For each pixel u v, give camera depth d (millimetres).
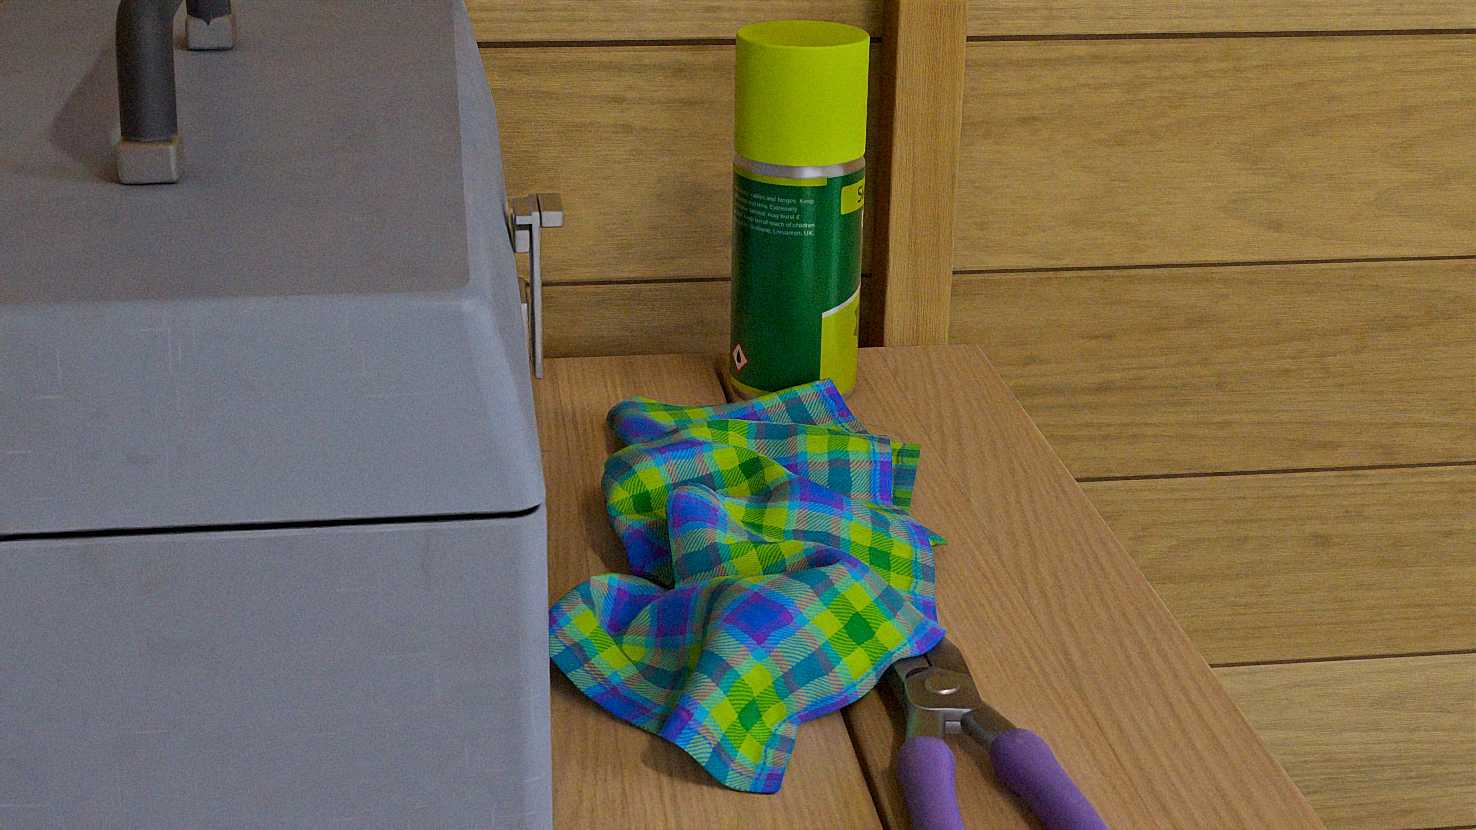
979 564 755
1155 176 1038
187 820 497
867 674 645
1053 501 808
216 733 490
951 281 1008
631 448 783
